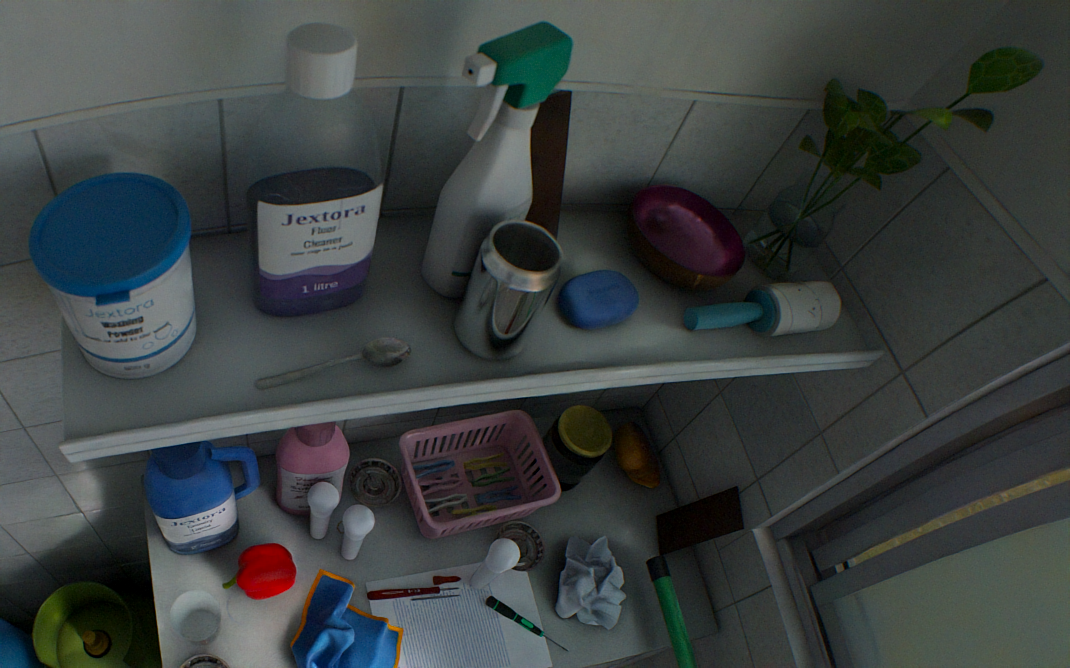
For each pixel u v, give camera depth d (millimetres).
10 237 562
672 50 462
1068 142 434
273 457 1073
